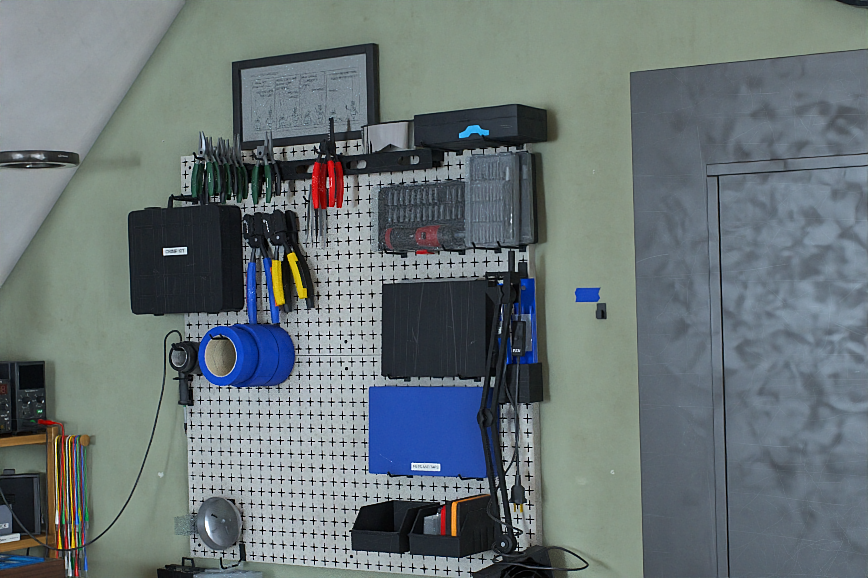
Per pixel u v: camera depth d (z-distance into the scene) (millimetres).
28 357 3713
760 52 2763
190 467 3423
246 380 3203
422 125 2971
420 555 3113
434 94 3118
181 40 3461
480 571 2895
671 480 2738
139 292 3408
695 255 2716
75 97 3448
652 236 2754
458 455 3002
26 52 3254
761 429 2660
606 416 2924
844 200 2591
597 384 2933
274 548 3304
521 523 2994
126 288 3549
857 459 2582
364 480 3183
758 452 2663
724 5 2798
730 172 2681
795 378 2632
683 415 2727
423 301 3048
